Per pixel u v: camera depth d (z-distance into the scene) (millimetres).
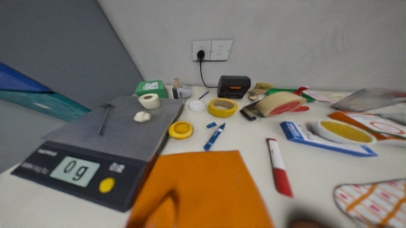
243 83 332
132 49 425
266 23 282
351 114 245
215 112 277
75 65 276
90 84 318
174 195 143
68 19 249
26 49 200
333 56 322
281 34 297
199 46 361
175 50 396
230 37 326
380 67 326
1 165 377
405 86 364
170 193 145
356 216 118
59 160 166
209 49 364
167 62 451
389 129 200
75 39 268
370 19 243
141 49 417
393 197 131
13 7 181
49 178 150
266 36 307
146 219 122
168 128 207
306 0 235
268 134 234
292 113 300
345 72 358
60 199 144
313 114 292
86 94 312
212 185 150
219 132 230
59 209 135
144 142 172
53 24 228
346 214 122
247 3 255
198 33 332
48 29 222
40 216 130
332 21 257
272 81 443
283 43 315
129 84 475
